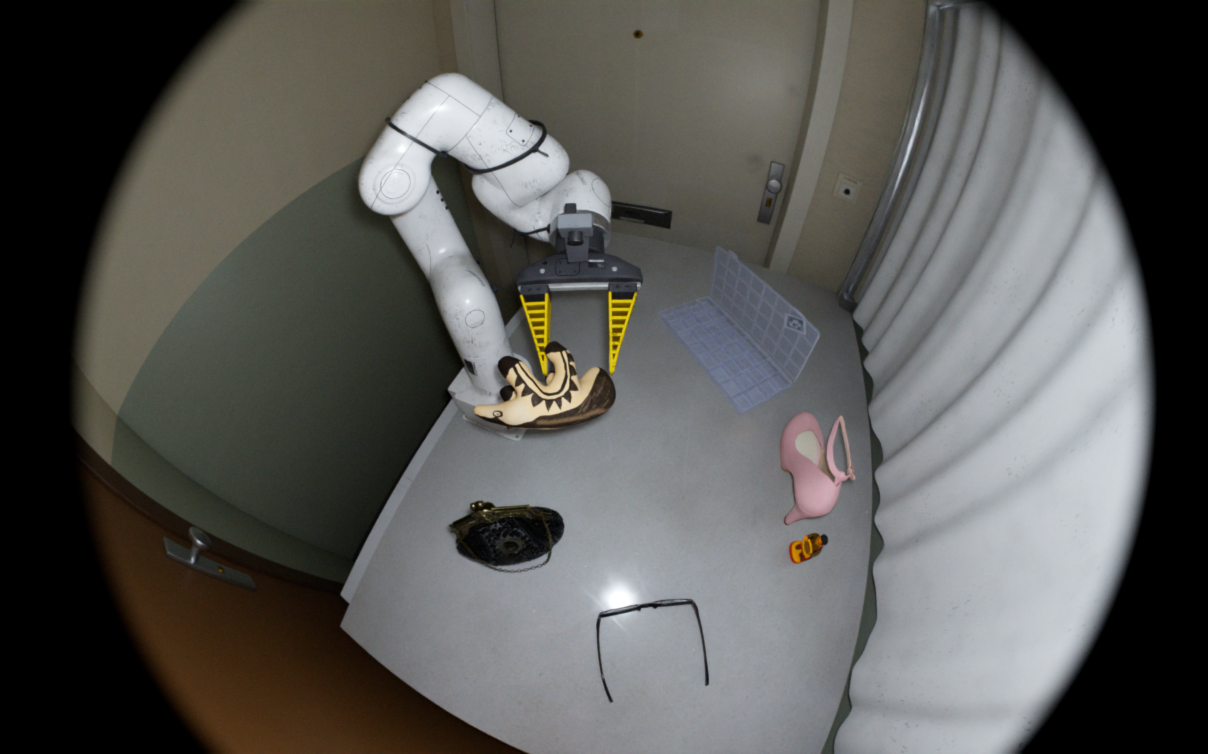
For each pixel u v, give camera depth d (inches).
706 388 25.19
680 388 25.20
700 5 19.43
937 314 16.14
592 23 24.64
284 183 18.71
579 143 40.41
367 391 41.49
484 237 53.46
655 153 38.42
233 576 10.81
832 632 14.31
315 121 17.98
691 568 17.68
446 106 8.08
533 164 11.77
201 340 15.05
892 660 10.01
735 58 24.07
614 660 14.59
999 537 6.99
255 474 24.06
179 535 7.54
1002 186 7.42
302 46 9.73
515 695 13.06
